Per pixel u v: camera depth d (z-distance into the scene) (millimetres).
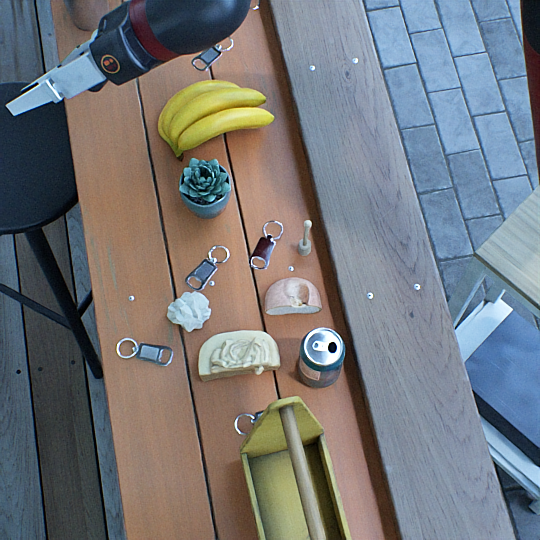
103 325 1524
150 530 1410
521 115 2773
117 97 1678
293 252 1574
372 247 1525
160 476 1438
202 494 1429
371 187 1564
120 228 1586
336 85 1634
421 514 1374
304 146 1598
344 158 1583
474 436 1416
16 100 1236
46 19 2871
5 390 2454
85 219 1591
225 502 1425
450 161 2716
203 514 1419
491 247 1595
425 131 2750
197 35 1091
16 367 2477
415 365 1454
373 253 1521
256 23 1738
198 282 1553
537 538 2339
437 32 2873
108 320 1527
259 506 1416
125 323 1526
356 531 1412
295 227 1591
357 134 1600
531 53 1007
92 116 1663
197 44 1104
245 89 1603
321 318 1533
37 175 1858
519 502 2370
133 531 1409
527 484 2252
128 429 1464
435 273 1510
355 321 1479
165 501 1425
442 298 1494
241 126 1584
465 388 1442
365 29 1676
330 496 1422
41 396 2450
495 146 2733
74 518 2340
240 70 1701
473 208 2661
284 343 1517
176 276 1556
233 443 1458
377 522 1418
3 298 2546
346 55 1656
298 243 1580
